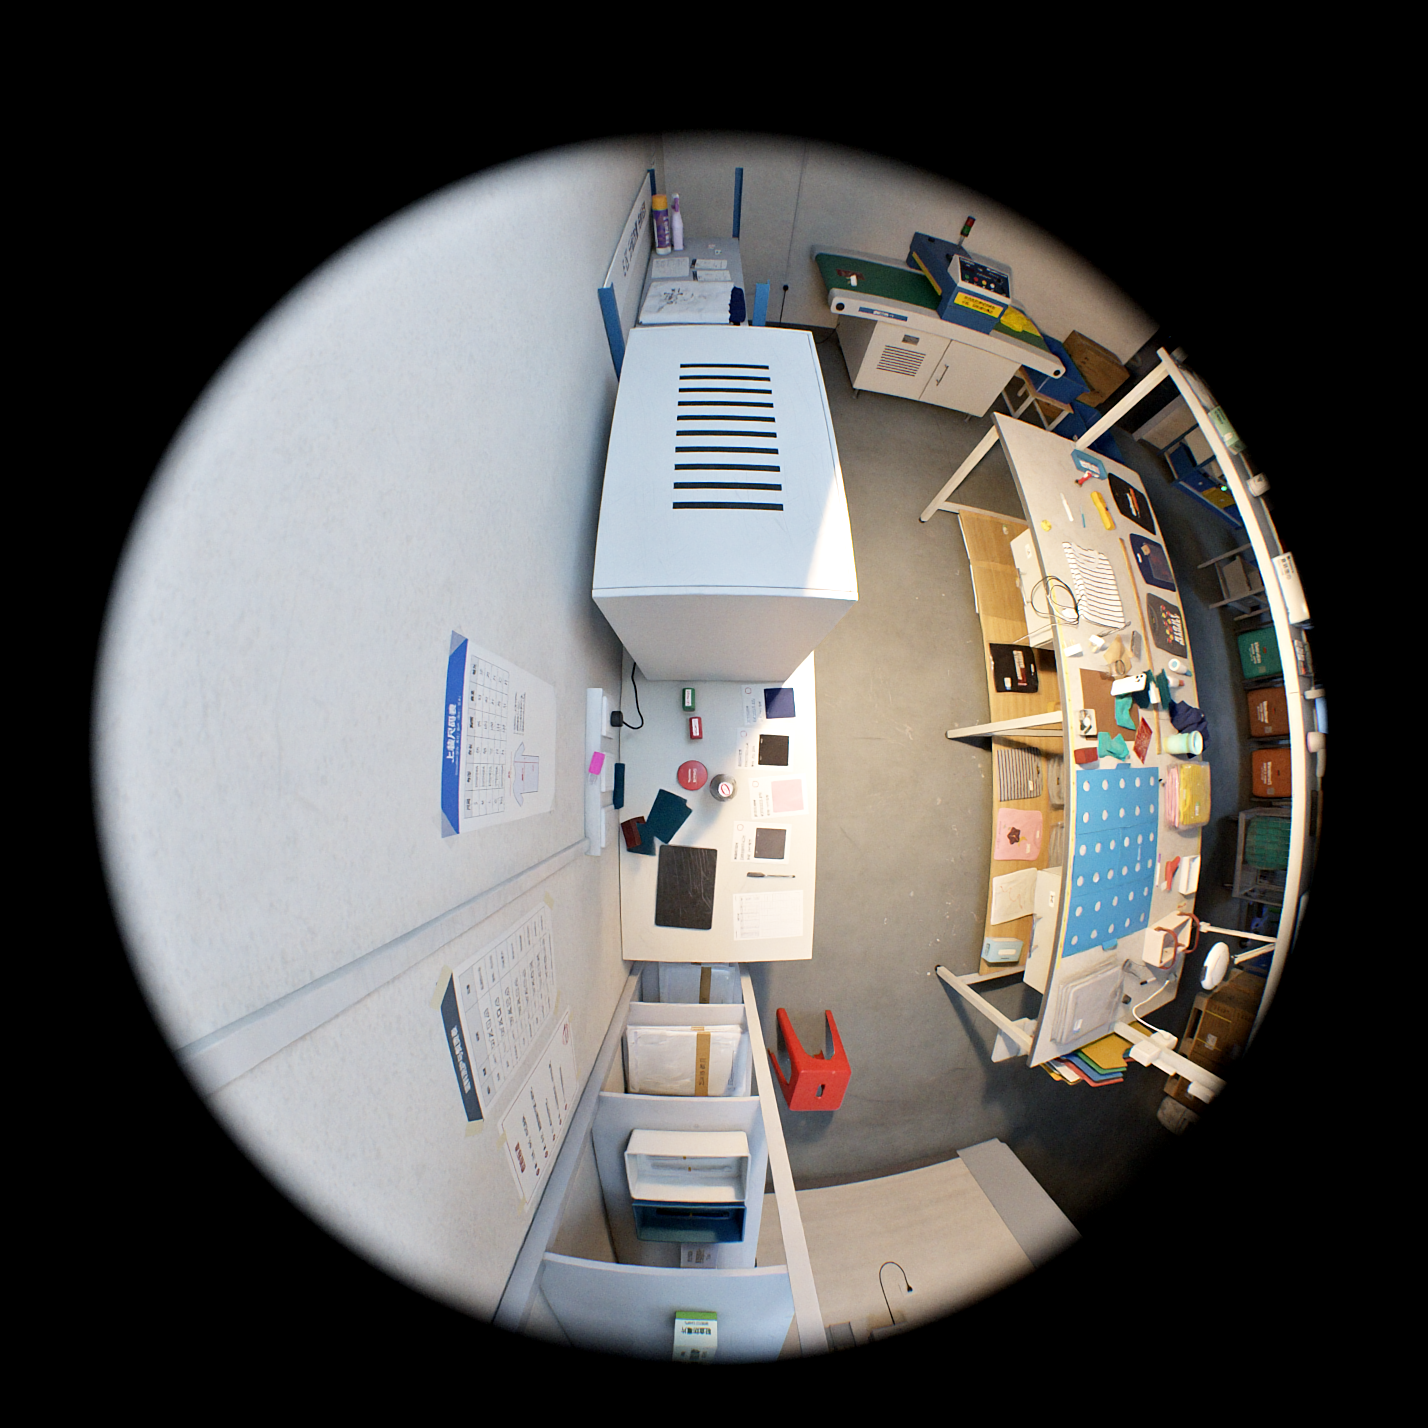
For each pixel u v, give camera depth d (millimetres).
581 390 595
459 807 357
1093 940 997
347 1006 173
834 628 1942
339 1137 132
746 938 1064
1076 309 1214
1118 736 1038
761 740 1097
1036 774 1675
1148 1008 974
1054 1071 1035
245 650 132
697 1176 592
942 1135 1732
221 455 87
